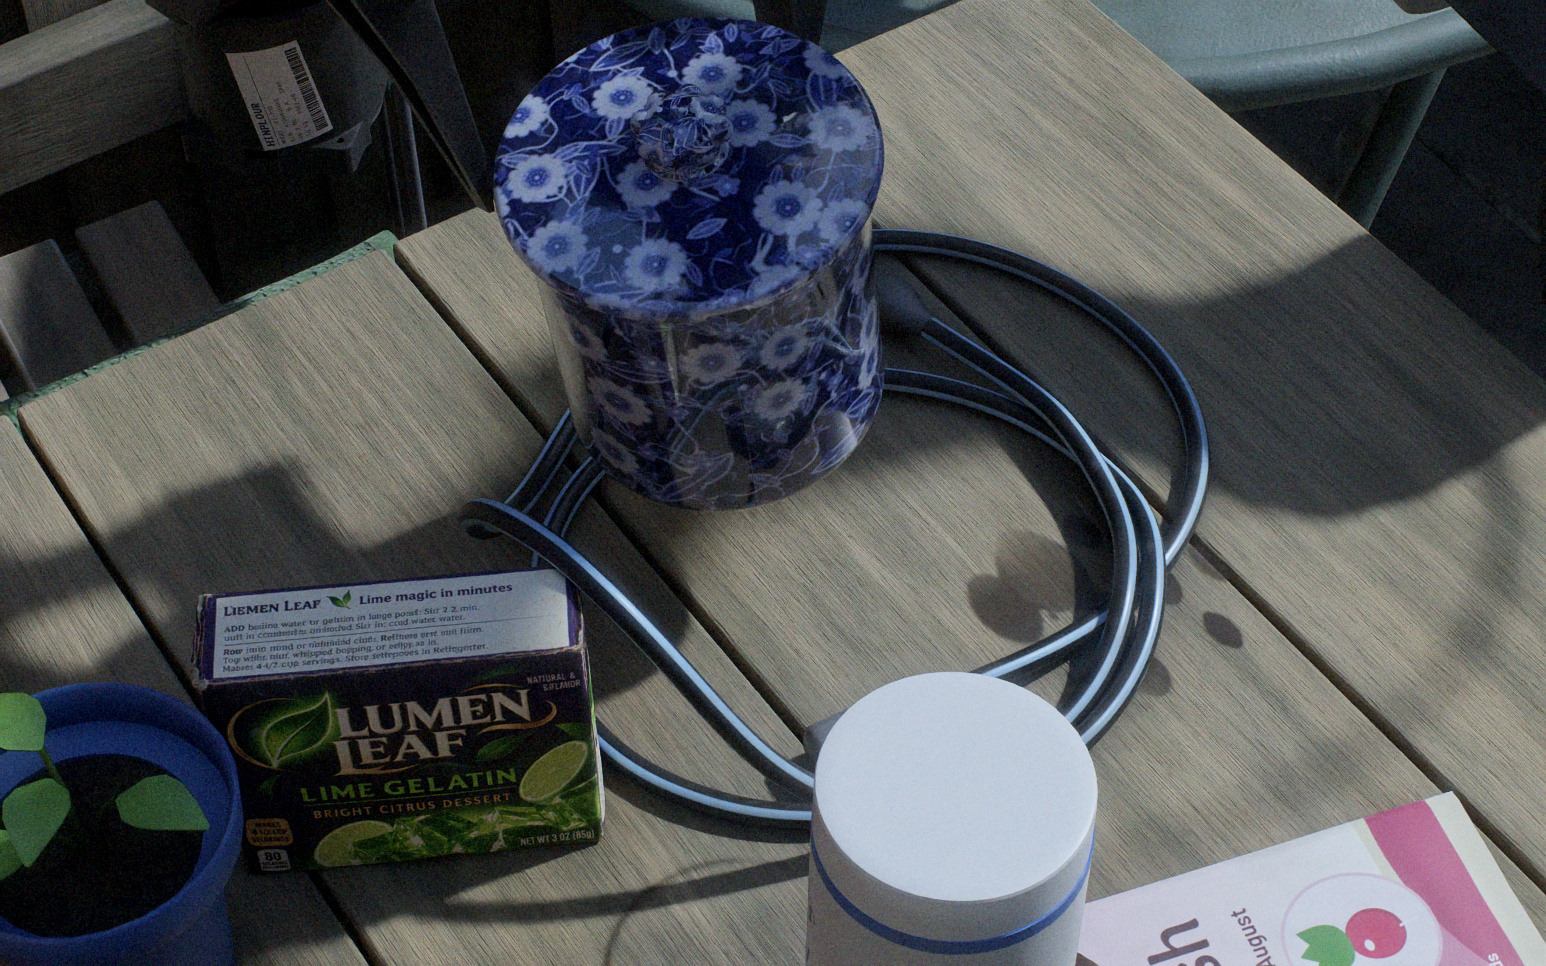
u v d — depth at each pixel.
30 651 0.743
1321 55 1.110
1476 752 0.710
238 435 0.795
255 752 0.658
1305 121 2.190
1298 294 0.825
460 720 0.657
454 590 0.657
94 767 0.651
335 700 0.647
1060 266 0.835
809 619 0.745
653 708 0.726
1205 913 0.672
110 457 0.791
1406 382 0.799
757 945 0.676
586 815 0.689
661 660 0.653
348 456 0.789
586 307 0.651
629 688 0.731
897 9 1.132
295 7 0.831
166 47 1.655
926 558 0.759
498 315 0.826
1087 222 0.848
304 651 0.647
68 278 1.412
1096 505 0.770
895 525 0.767
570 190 0.653
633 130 0.650
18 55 1.624
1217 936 0.668
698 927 0.680
